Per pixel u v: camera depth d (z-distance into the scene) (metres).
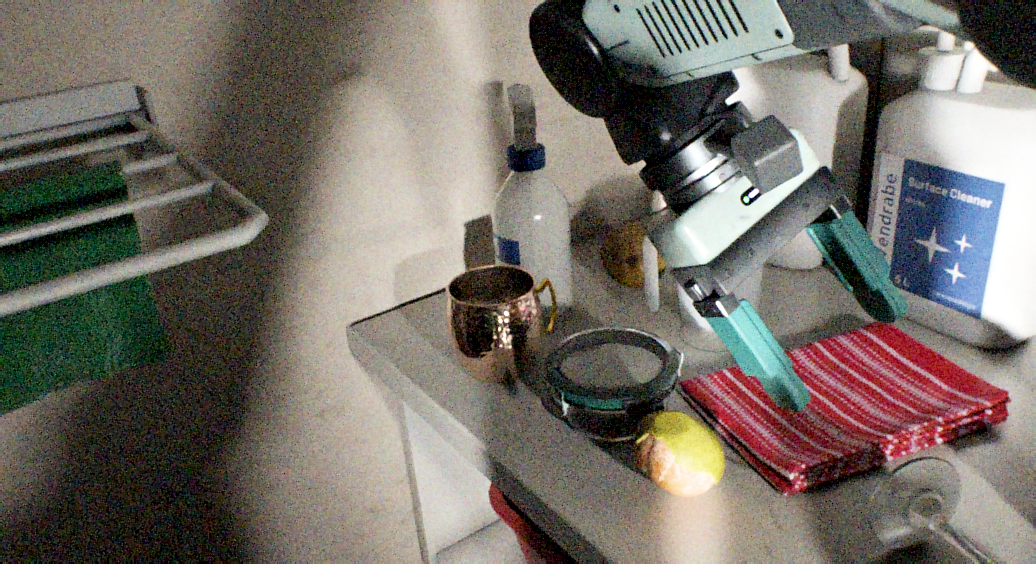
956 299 0.821
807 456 0.672
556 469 0.707
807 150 0.469
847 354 0.807
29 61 0.705
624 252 0.946
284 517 1.005
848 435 0.700
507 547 1.129
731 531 0.629
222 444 0.926
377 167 0.927
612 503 0.665
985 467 0.672
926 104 0.803
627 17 0.390
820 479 0.659
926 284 0.845
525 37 0.985
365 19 0.864
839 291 0.948
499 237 0.904
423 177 0.966
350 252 0.942
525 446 0.738
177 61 0.773
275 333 0.920
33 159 0.635
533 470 0.708
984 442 0.699
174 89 0.779
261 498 0.978
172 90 0.778
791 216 0.466
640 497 0.669
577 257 1.078
